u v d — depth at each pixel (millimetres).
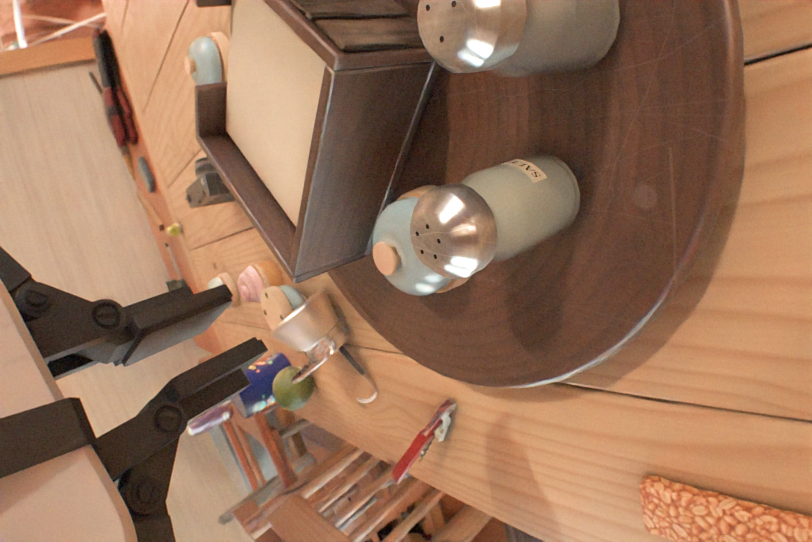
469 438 448
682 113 179
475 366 341
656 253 208
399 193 339
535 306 276
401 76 252
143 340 146
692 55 168
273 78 315
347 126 256
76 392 1584
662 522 283
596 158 215
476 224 183
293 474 1061
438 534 709
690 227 192
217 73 553
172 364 1797
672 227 199
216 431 1826
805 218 185
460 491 498
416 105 281
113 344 140
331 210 309
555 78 216
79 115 1604
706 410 252
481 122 260
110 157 1672
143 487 124
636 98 191
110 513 101
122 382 1683
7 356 101
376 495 1194
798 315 199
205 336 1618
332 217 316
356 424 658
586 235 234
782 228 193
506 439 404
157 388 1759
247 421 1122
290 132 323
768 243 200
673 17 168
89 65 1620
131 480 124
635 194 207
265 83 327
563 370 275
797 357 205
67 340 126
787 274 198
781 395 216
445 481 516
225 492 1903
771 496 234
